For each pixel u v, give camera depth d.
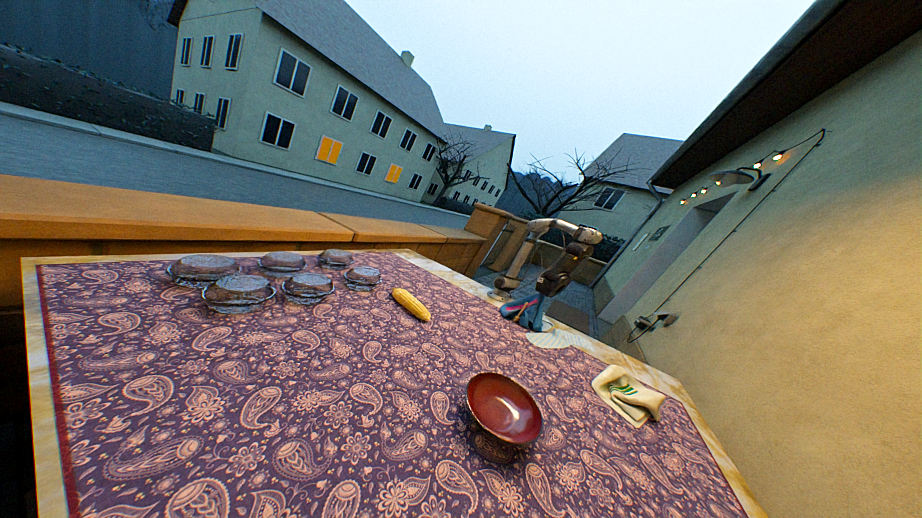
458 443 0.369
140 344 0.361
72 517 0.202
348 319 0.580
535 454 0.392
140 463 0.244
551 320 1.013
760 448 0.640
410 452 0.335
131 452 0.249
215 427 0.292
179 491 0.234
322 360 0.439
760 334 0.871
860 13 1.267
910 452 0.436
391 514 0.266
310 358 0.435
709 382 0.926
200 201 0.850
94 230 0.533
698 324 1.225
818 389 0.616
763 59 1.690
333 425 0.337
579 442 0.443
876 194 0.841
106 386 0.297
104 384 0.299
